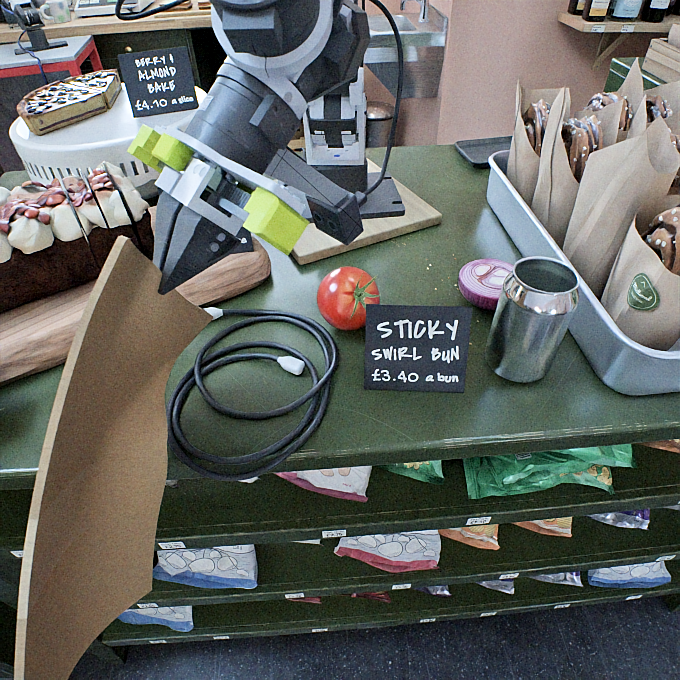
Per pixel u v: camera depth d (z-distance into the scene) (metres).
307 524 0.607
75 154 0.608
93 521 0.347
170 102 0.684
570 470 0.582
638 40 1.774
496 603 0.962
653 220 0.405
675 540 0.810
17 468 0.407
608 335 0.435
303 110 0.296
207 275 0.544
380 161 0.836
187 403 0.456
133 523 0.392
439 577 0.781
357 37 0.283
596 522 0.840
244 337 0.520
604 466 0.617
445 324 0.437
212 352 0.497
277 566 0.801
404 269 0.603
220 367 0.489
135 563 0.399
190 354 0.503
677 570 0.992
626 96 0.568
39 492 0.220
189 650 1.082
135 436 0.390
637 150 0.411
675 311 0.396
